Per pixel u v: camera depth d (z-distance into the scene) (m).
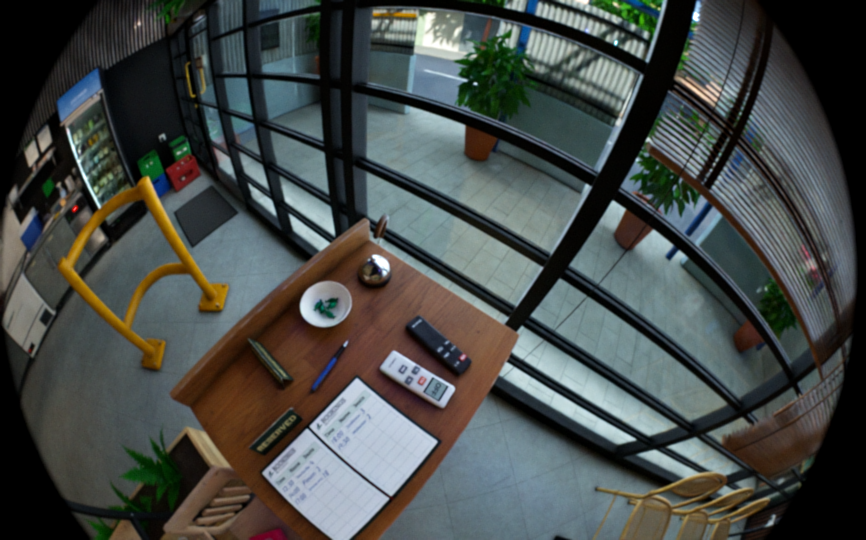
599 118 2.419
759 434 0.317
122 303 1.357
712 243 2.147
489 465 1.247
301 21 2.730
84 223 1.197
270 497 0.335
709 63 0.157
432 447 0.446
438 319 0.631
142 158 1.906
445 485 1.161
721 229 1.964
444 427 0.482
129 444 0.756
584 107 2.457
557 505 1.080
